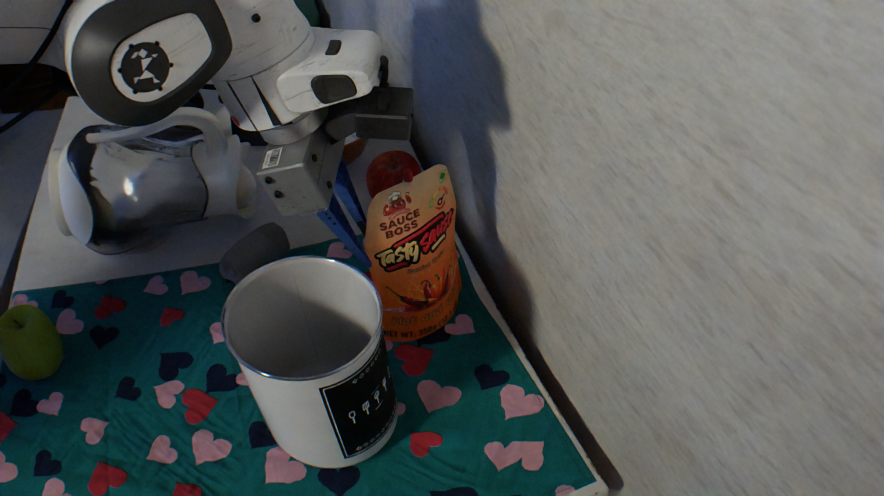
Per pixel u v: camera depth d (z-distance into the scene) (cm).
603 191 45.4
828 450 26.5
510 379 57.5
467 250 82.2
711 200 34.1
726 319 33.7
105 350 51.5
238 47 41.3
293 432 42.3
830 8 25.4
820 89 26.3
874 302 24.1
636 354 43.8
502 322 64.5
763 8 29.0
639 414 44.5
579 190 48.9
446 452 49.0
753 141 30.6
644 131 39.5
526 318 64.9
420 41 87.8
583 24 44.9
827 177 26.3
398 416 52.0
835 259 26.1
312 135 47.3
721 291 34.0
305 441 42.8
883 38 23.1
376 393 45.2
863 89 24.2
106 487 37.7
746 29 30.2
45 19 39.1
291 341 52.5
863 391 24.6
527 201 59.3
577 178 48.9
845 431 25.5
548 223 55.4
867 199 24.3
